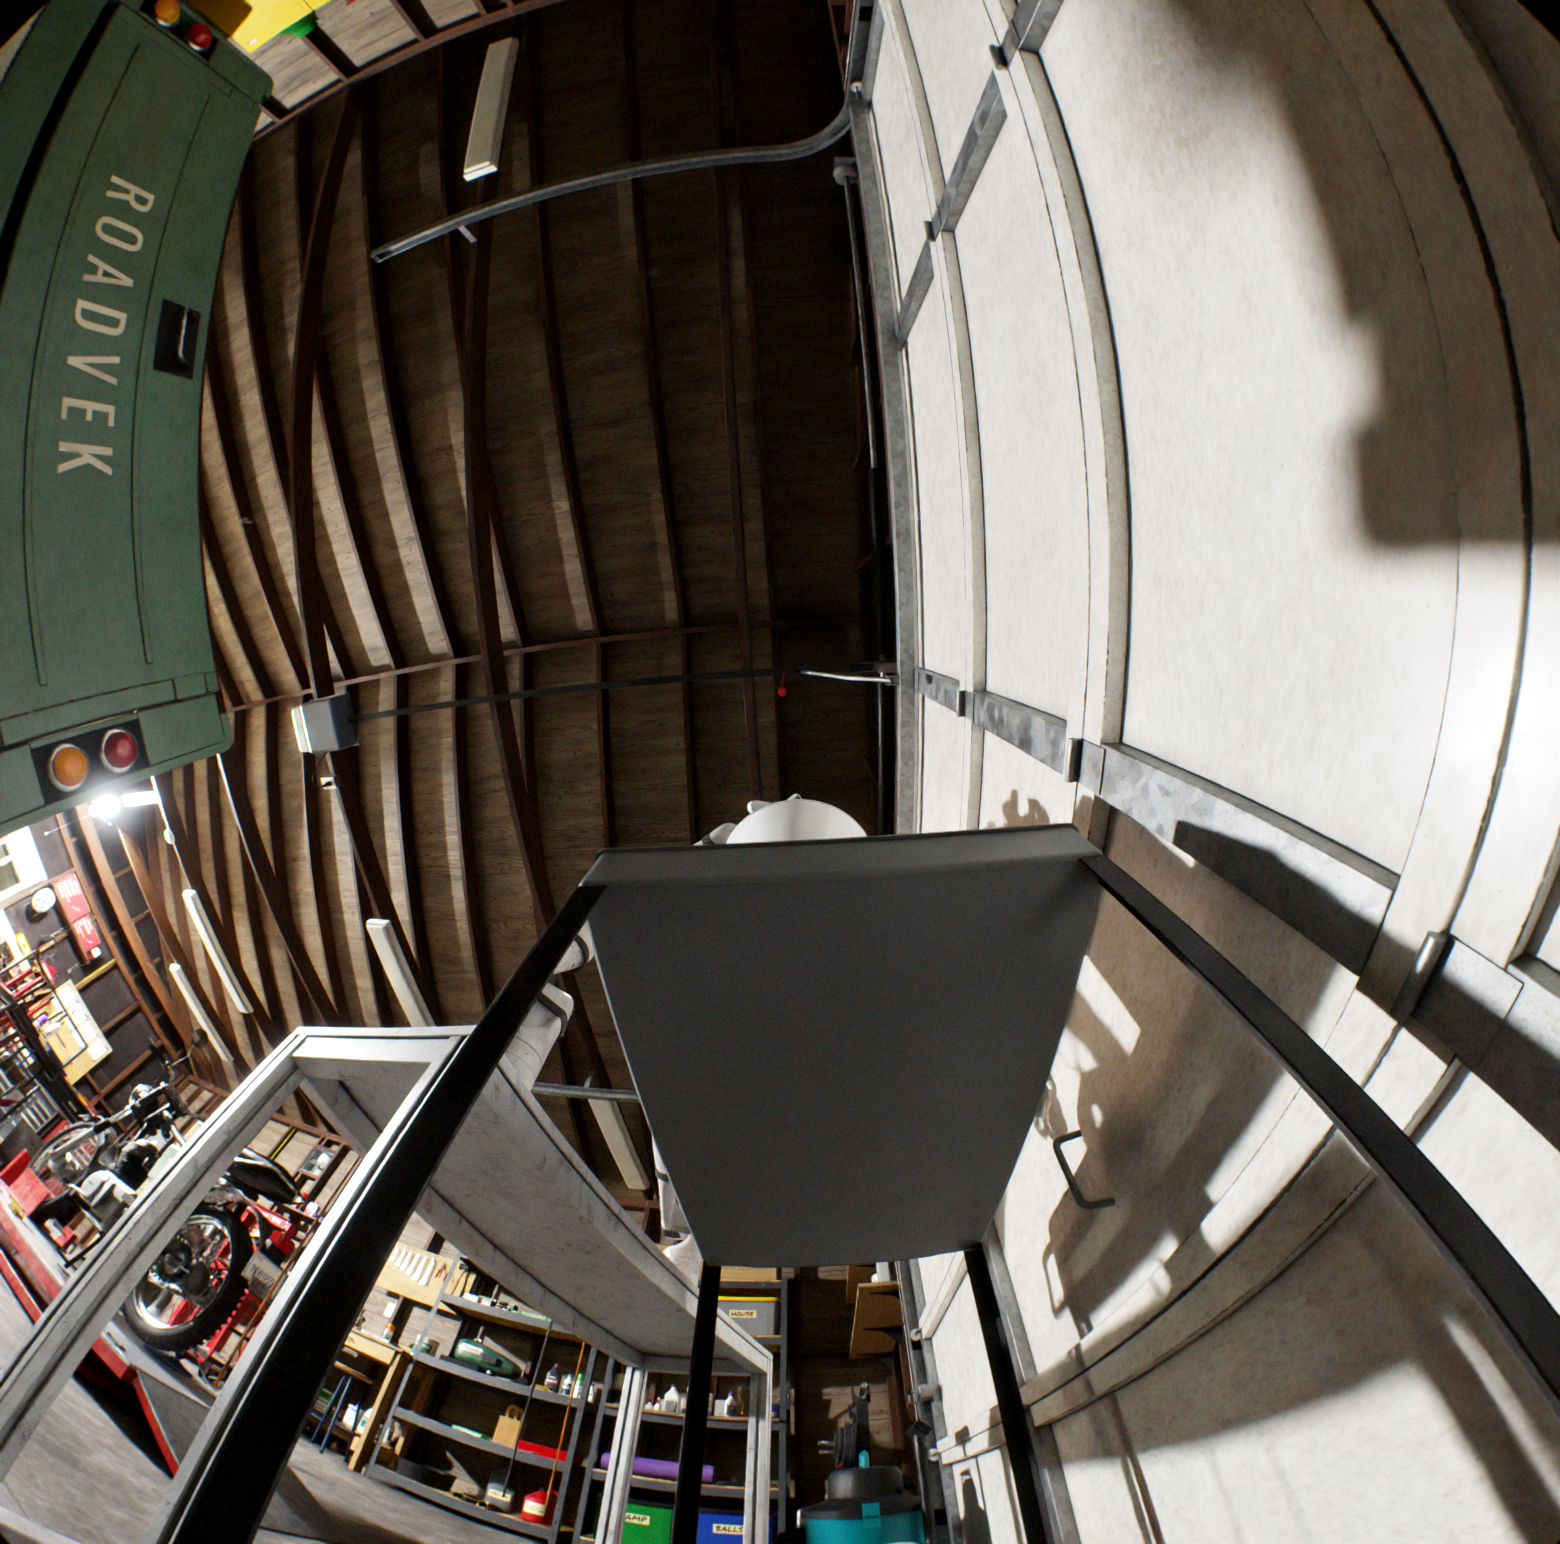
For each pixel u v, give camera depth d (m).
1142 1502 0.202
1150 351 0.367
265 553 2.806
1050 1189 0.692
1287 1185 0.235
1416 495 0.157
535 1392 1.622
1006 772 0.968
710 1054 0.483
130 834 2.575
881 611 1.936
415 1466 0.999
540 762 3.511
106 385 0.286
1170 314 0.317
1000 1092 0.507
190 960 3.638
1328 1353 0.136
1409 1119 0.150
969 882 0.418
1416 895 0.178
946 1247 0.643
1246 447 0.293
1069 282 0.417
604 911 0.430
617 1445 0.567
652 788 3.496
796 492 2.935
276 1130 3.398
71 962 2.374
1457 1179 0.110
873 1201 0.581
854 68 0.771
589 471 2.806
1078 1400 0.392
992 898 0.423
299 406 1.657
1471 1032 0.123
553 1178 0.446
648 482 2.872
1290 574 0.285
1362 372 0.160
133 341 0.298
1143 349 0.376
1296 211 0.135
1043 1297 0.628
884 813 2.201
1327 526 0.237
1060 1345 0.527
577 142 1.530
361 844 2.467
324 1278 0.101
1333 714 0.265
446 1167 0.515
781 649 3.446
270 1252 0.810
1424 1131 0.147
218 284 1.456
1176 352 0.332
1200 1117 0.387
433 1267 2.526
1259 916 0.348
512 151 1.496
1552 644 0.083
